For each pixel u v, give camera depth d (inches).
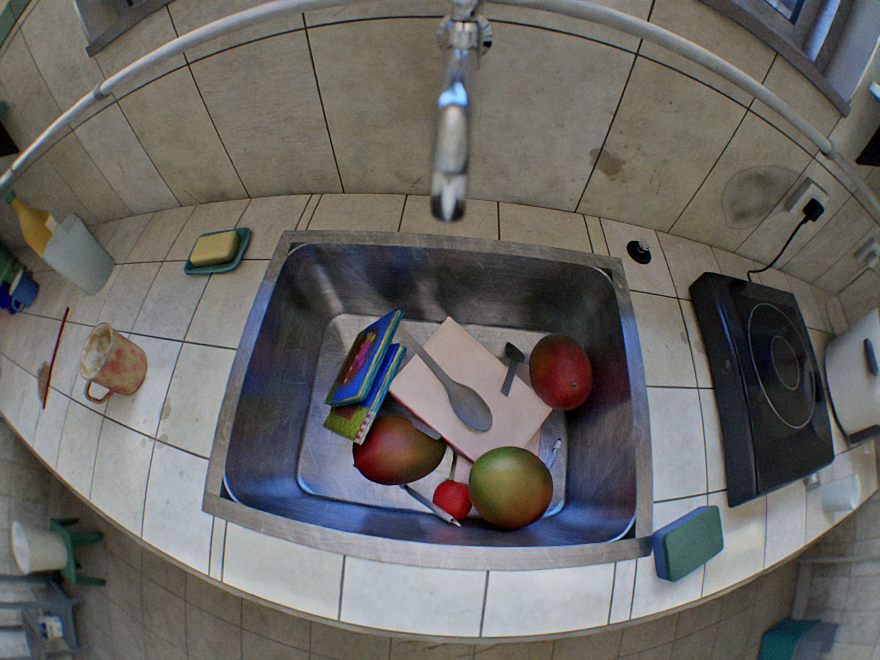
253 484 14.03
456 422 18.02
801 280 18.47
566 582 10.42
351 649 30.60
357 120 15.03
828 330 16.06
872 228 9.31
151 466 11.80
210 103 12.85
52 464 10.46
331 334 23.95
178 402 13.43
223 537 10.79
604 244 18.15
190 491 11.54
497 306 22.00
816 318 16.58
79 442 11.60
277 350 17.24
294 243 18.22
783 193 12.55
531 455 15.02
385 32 10.45
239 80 11.93
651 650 27.96
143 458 11.91
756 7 5.36
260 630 30.39
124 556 31.34
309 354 21.50
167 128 13.67
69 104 8.52
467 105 5.52
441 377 18.00
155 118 12.70
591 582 10.33
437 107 5.60
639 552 10.67
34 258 19.79
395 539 11.38
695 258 18.19
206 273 16.99
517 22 9.57
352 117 14.85
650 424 13.37
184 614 29.08
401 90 13.35
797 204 12.00
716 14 5.78
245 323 15.49
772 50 5.54
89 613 22.08
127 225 19.88
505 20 9.56
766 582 28.82
